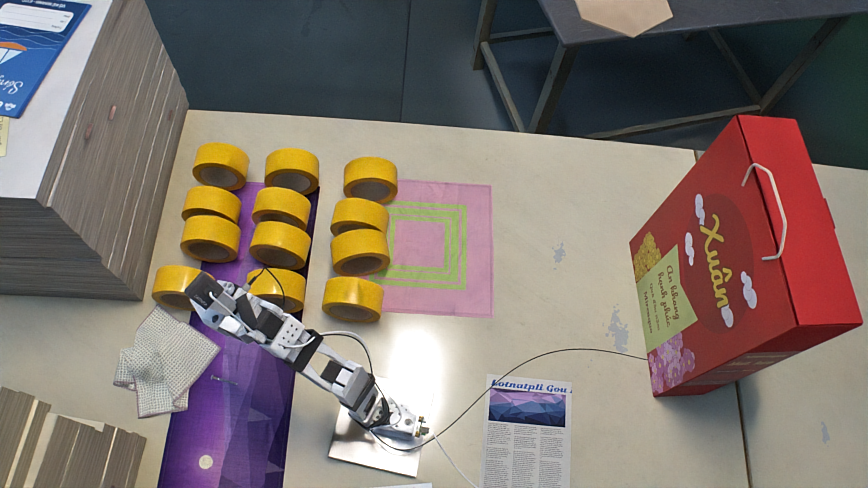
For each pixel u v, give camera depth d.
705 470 1.067
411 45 2.475
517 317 1.173
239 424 1.030
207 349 1.081
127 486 0.934
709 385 1.044
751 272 0.815
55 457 0.704
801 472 1.078
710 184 0.935
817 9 1.664
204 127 1.304
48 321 1.074
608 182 1.338
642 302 1.193
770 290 0.769
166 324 1.095
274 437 1.026
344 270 1.139
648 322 1.161
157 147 1.148
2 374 1.019
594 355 1.152
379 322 1.142
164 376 1.023
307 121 1.336
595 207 1.305
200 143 1.285
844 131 2.525
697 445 1.088
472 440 1.059
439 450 1.045
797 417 1.128
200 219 1.081
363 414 0.911
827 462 1.091
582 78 2.484
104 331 1.078
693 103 2.490
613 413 1.103
